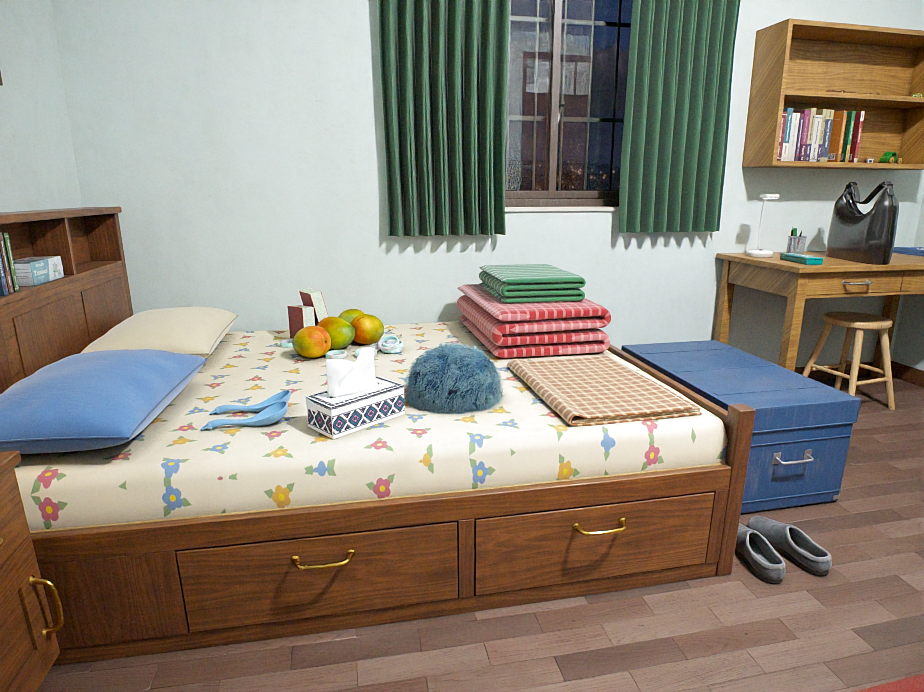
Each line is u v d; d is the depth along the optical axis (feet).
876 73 9.322
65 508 4.042
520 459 4.648
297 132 7.922
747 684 4.096
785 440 6.116
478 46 7.981
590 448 4.748
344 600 4.562
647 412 4.942
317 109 7.894
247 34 7.489
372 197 8.344
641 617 4.780
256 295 8.391
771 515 6.268
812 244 9.966
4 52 5.930
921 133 9.371
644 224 9.041
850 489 6.794
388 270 8.667
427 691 4.070
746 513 6.314
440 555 4.623
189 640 4.411
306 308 7.235
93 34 7.151
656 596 5.025
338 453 4.397
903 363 10.729
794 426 6.074
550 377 5.905
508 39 7.925
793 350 8.238
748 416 4.855
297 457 4.339
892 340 10.864
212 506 4.250
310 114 7.894
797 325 8.139
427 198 8.218
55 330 5.827
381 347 6.985
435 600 4.729
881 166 9.020
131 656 4.353
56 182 6.952
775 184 9.526
